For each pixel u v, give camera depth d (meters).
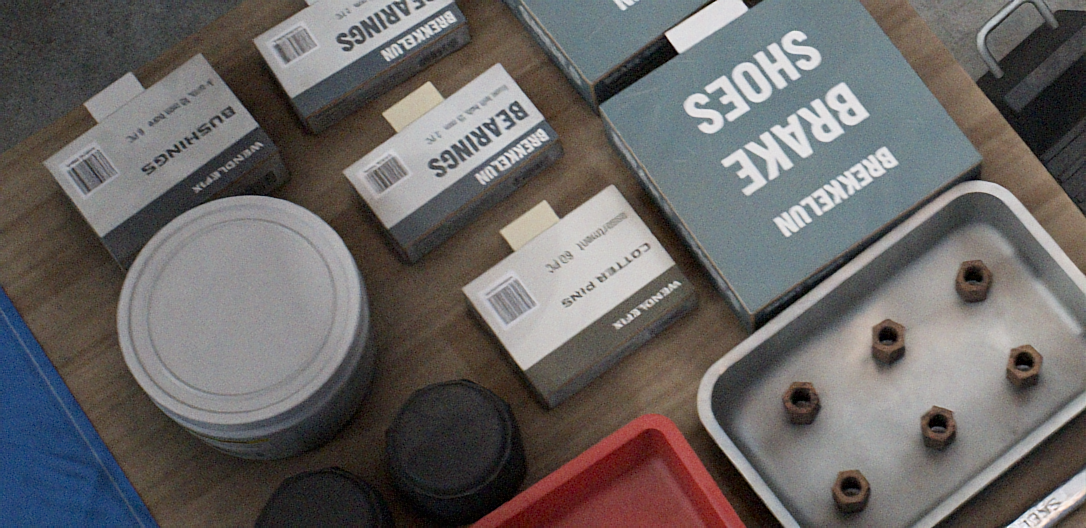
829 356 1.341
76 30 2.277
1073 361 1.341
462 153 1.356
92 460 1.318
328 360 1.260
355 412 1.329
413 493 1.282
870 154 1.338
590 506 1.310
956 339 1.344
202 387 1.255
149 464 1.318
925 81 1.397
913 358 1.341
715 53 1.357
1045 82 2.190
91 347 1.340
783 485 1.316
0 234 1.361
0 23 2.278
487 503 1.291
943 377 1.337
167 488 1.314
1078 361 1.341
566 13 1.365
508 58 1.399
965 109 1.391
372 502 1.275
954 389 1.335
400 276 1.355
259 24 1.405
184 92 1.353
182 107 1.350
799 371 1.338
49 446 1.320
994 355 1.342
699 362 1.340
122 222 1.328
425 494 1.277
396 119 1.362
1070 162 2.221
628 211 1.347
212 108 1.350
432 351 1.341
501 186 1.358
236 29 1.404
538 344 1.321
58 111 2.250
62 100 2.253
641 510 1.310
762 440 1.324
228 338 1.263
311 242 1.281
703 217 1.325
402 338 1.343
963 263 1.336
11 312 1.345
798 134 1.342
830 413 1.330
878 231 1.327
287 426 1.266
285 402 1.251
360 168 1.352
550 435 1.326
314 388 1.254
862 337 1.344
